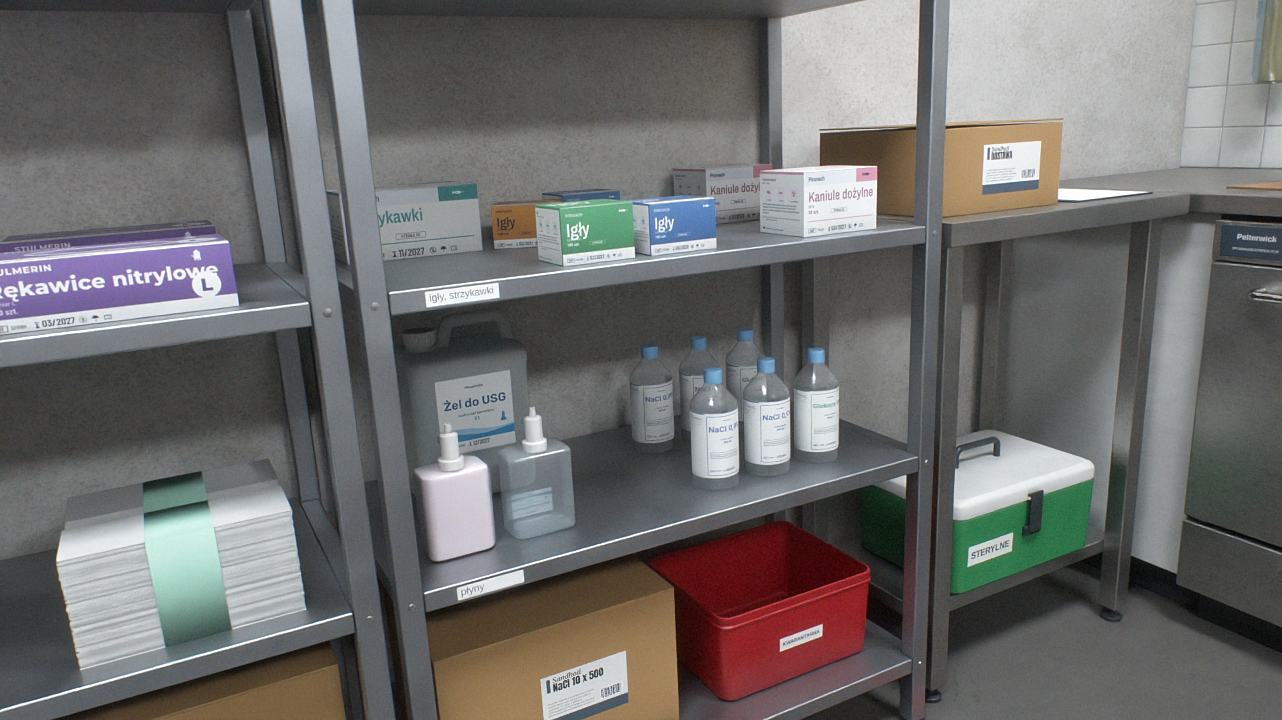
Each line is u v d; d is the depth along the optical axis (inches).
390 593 46.47
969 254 82.42
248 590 42.37
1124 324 71.23
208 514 42.46
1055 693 67.78
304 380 56.84
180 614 41.05
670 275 47.88
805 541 69.63
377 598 43.62
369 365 41.23
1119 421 72.95
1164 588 80.21
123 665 39.75
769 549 71.52
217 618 41.86
